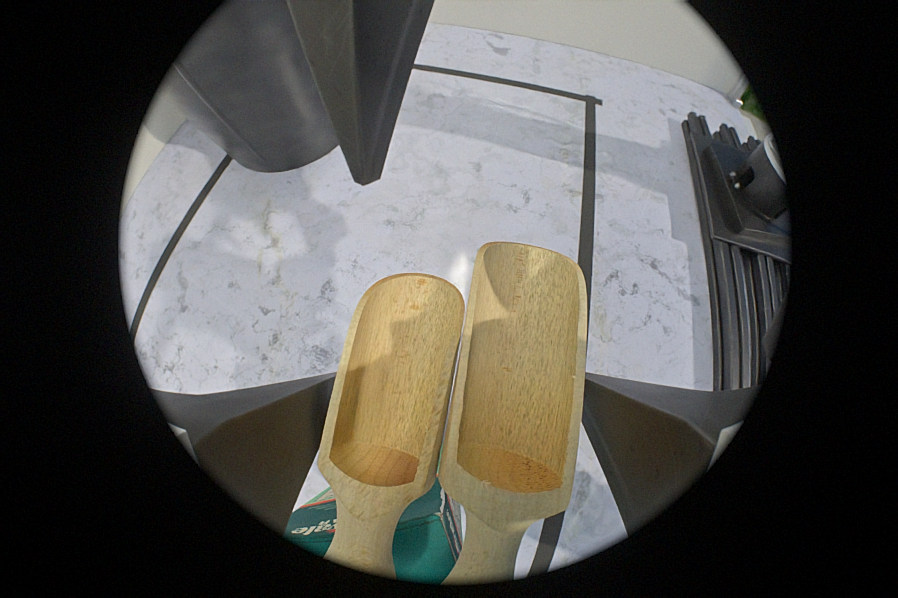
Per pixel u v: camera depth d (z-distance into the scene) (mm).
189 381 269
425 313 100
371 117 51
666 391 56
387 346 95
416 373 93
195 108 263
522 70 501
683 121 445
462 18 554
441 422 72
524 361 94
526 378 92
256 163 367
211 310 304
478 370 91
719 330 290
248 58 233
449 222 360
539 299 100
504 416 90
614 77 504
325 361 286
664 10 428
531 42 547
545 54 528
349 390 83
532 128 435
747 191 323
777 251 309
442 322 96
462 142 419
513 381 93
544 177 393
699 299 319
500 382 93
